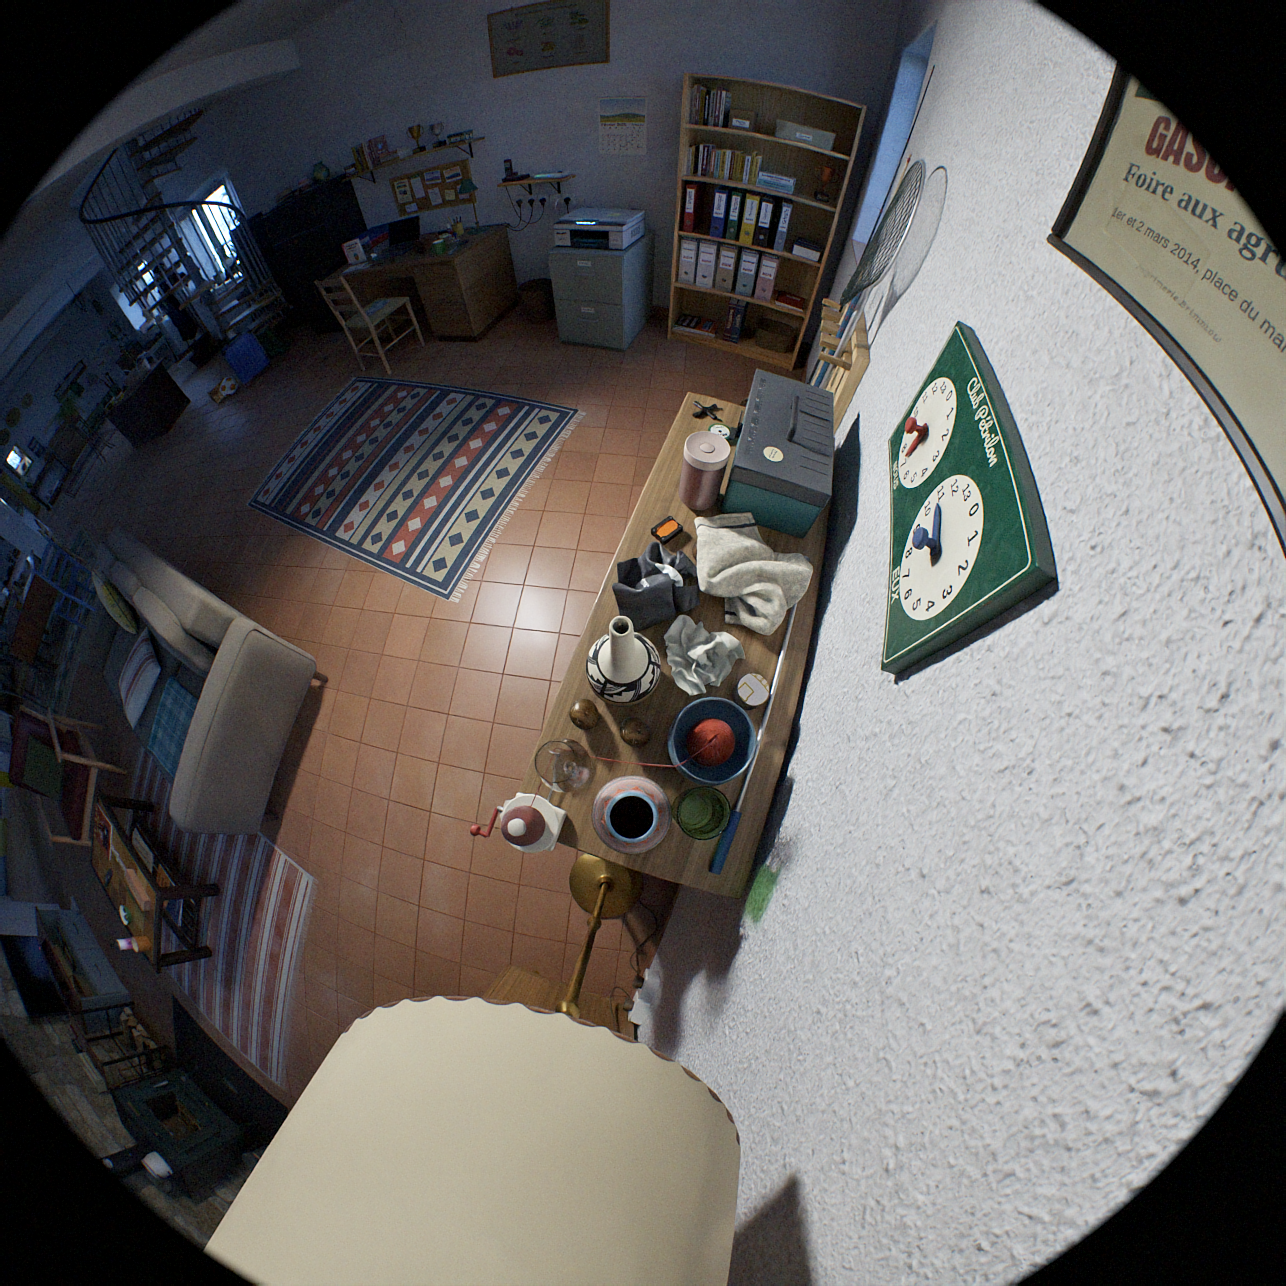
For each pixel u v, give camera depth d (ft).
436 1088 0.418
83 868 3.243
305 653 4.726
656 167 4.968
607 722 2.603
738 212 4.950
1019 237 0.693
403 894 4.400
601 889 4.090
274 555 6.207
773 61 2.165
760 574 2.755
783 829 2.195
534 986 3.311
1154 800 0.311
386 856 4.568
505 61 2.579
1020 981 0.419
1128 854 0.326
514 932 4.319
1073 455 0.669
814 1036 0.949
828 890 1.420
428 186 5.603
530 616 5.764
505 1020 0.663
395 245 6.554
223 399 8.677
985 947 0.568
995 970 0.501
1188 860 0.188
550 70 2.899
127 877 2.542
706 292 7.525
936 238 1.471
